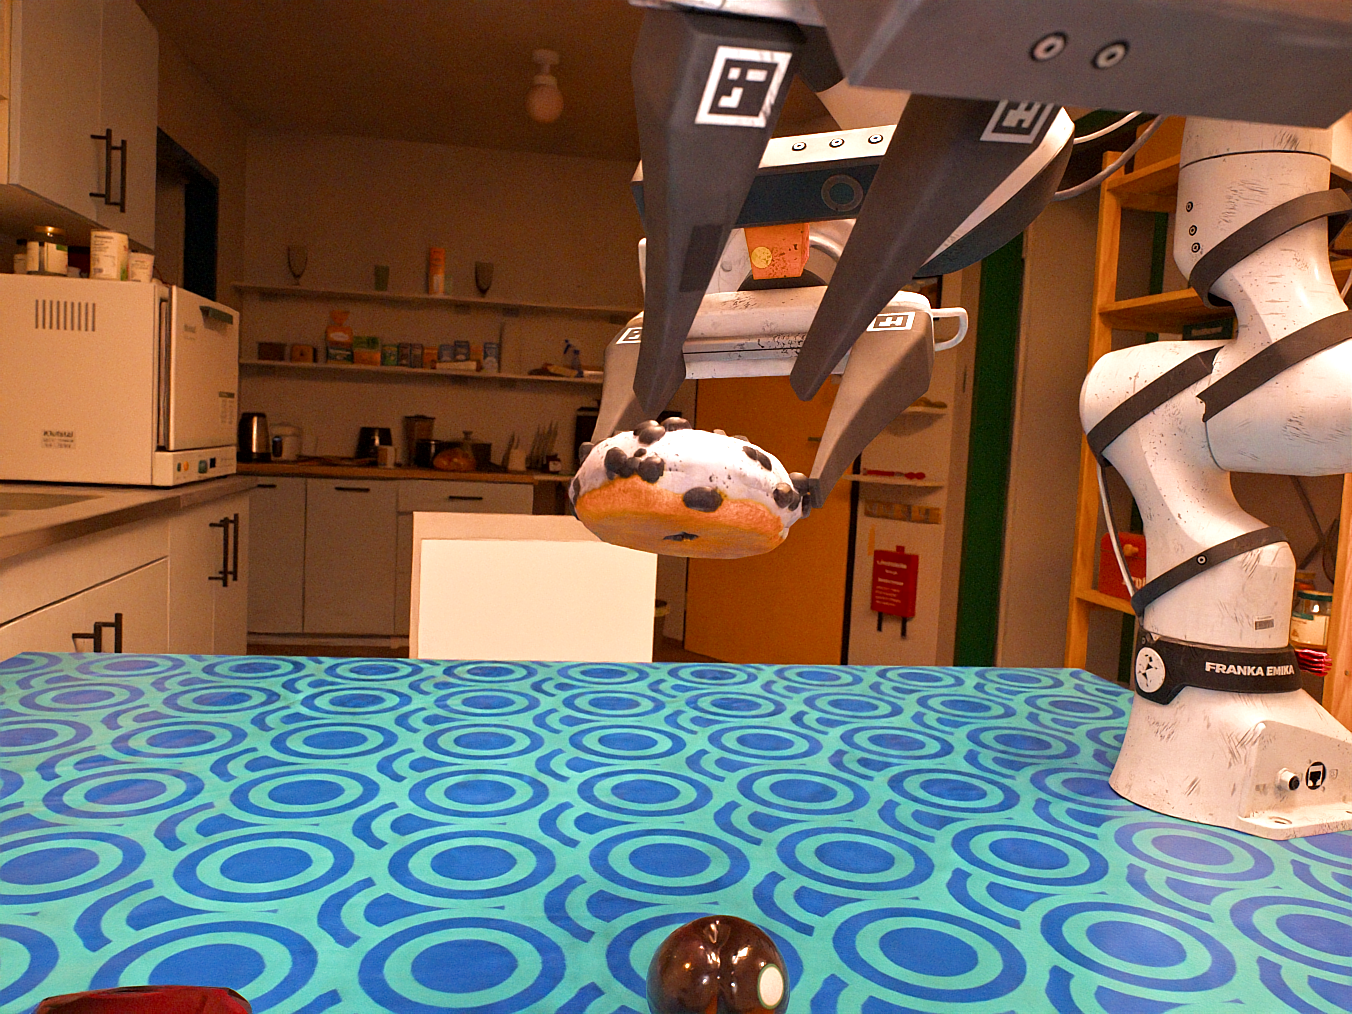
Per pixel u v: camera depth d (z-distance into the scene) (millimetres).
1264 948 609
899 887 672
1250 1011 538
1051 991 551
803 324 463
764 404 4556
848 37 161
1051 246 3616
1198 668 820
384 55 3830
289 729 937
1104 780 909
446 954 559
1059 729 1068
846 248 315
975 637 3704
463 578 2096
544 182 5153
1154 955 595
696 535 364
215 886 623
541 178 5149
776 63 227
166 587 2137
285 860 664
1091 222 3628
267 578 4572
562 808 781
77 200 2231
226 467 2645
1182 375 831
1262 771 806
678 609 5047
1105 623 3756
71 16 2154
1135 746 867
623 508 335
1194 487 842
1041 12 157
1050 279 3625
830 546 4274
